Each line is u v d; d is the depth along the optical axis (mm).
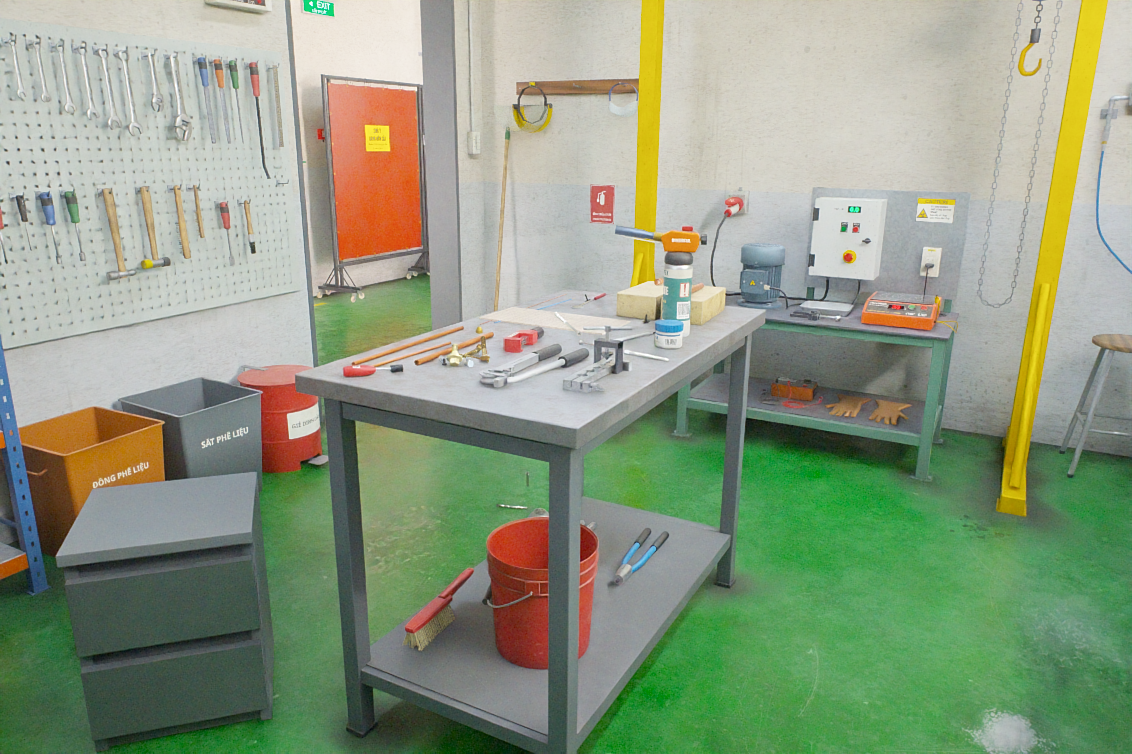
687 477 3356
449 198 4688
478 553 2725
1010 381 3777
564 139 4562
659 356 1821
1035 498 3186
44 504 2598
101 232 2857
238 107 3214
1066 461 3561
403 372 1678
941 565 2674
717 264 4312
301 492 3181
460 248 4767
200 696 1839
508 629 1836
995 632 2310
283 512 3010
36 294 2695
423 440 3741
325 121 6570
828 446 3712
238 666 1848
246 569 1794
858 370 4095
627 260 4554
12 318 2640
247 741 1867
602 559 2327
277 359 3678
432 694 1761
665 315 1994
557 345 1818
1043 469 3471
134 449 2673
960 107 3611
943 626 2336
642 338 1985
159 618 1764
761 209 4134
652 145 3799
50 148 2669
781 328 3484
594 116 4444
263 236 3474
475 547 2764
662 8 3679
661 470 3425
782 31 3886
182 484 2007
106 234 2873
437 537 2832
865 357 4063
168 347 3187
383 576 2576
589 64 4387
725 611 2401
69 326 2805
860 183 3882
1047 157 3501
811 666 2153
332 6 6818
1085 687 2079
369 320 6198
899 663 2168
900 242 3654
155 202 3053
